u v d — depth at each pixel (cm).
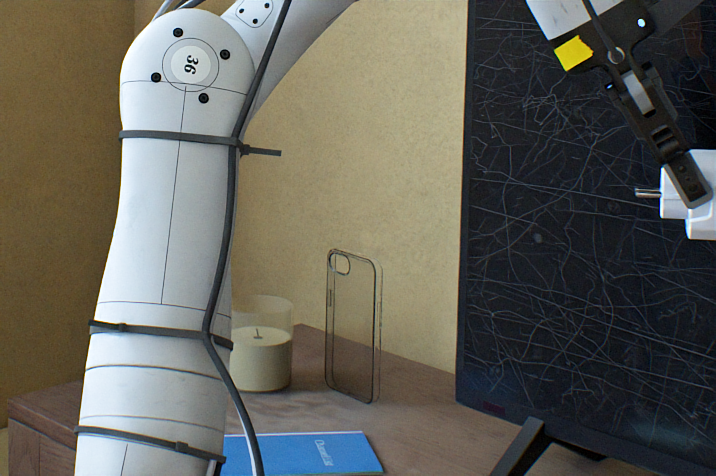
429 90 171.9
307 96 187.3
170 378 90.6
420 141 173.6
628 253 123.7
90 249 212.1
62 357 210.9
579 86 126.2
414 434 144.2
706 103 117.2
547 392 131.1
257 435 142.4
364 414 149.5
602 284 125.9
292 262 191.7
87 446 90.9
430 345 174.8
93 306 213.6
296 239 190.8
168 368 90.9
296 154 189.6
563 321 129.2
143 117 96.4
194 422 90.4
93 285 213.2
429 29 171.2
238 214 199.1
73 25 206.1
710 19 116.4
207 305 91.9
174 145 95.5
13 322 204.7
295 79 188.7
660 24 109.9
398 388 157.2
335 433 143.2
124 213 95.1
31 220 204.9
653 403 123.0
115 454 89.3
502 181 133.2
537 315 131.3
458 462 137.4
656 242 121.6
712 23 116.3
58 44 204.8
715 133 116.8
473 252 136.3
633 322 123.8
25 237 204.5
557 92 127.9
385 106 177.3
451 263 171.4
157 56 97.6
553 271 129.7
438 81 170.8
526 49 130.1
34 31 202.0
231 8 108.2
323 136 185.7
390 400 153.6
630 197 123.2
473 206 135.9
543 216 130.0
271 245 194.5
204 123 96.2
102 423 90.5
